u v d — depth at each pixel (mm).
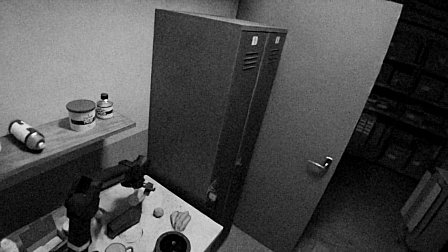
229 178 1417
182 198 1321
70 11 751
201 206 1246
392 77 3322
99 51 903
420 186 2088
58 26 738
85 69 882
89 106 813
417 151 3280
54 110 836
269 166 1816
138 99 1176
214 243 1721
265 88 1344
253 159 1889
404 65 3463
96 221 1029
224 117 1015
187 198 1295
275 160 1770
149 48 1111
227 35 882
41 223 830
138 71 1108
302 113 1552
